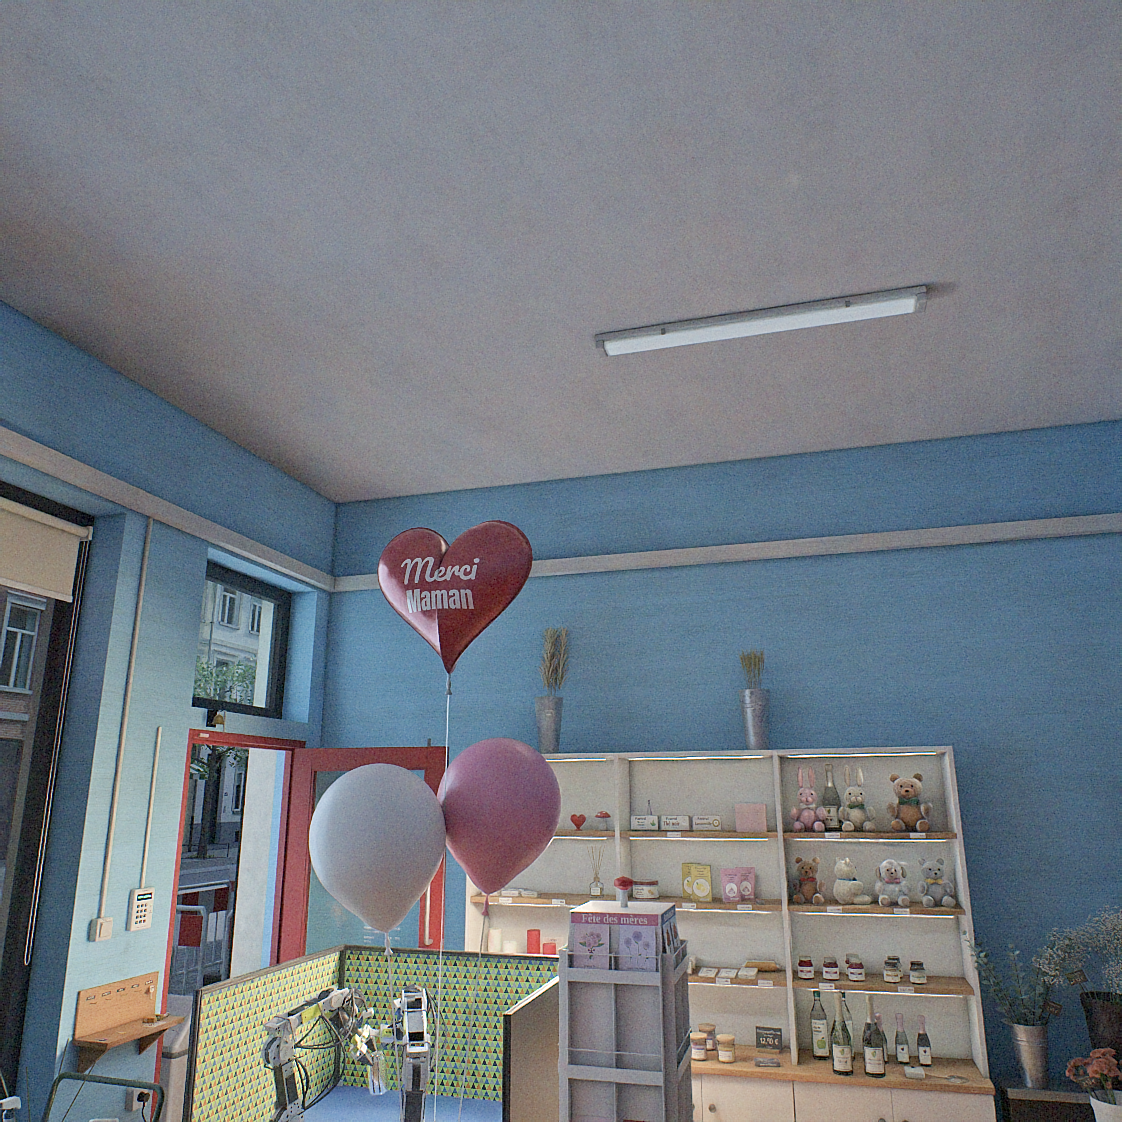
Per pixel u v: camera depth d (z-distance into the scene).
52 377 3.407
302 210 2.728
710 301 3.246
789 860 4.174
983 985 3.818
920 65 2.181
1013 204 2.701
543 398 4.038
